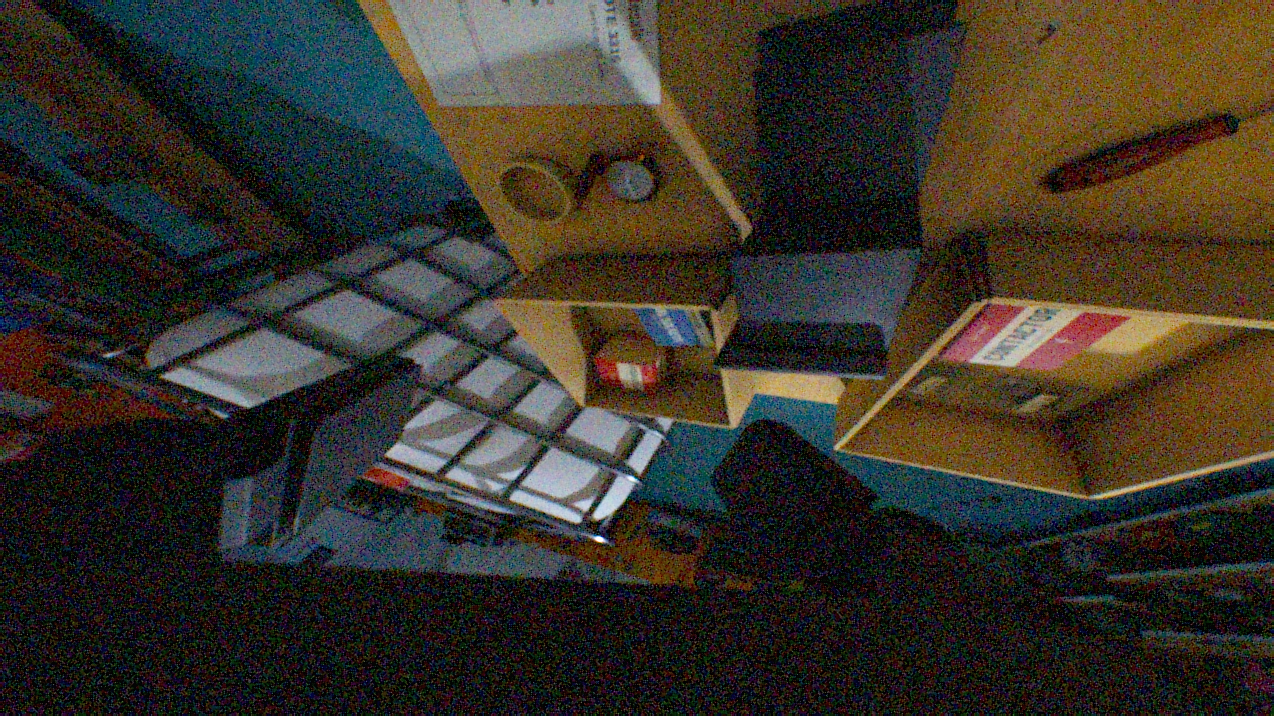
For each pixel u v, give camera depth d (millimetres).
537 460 1006
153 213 2152
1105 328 306
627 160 365
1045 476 472
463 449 926
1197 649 1579
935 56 185
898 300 218
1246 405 337
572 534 1287
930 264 384
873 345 255
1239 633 1802
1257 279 250
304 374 843
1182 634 1639
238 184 1429
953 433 529
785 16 257
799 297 235
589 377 656
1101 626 54
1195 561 2070
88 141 1436
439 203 1476
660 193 397
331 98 1205
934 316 323
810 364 266
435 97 371
